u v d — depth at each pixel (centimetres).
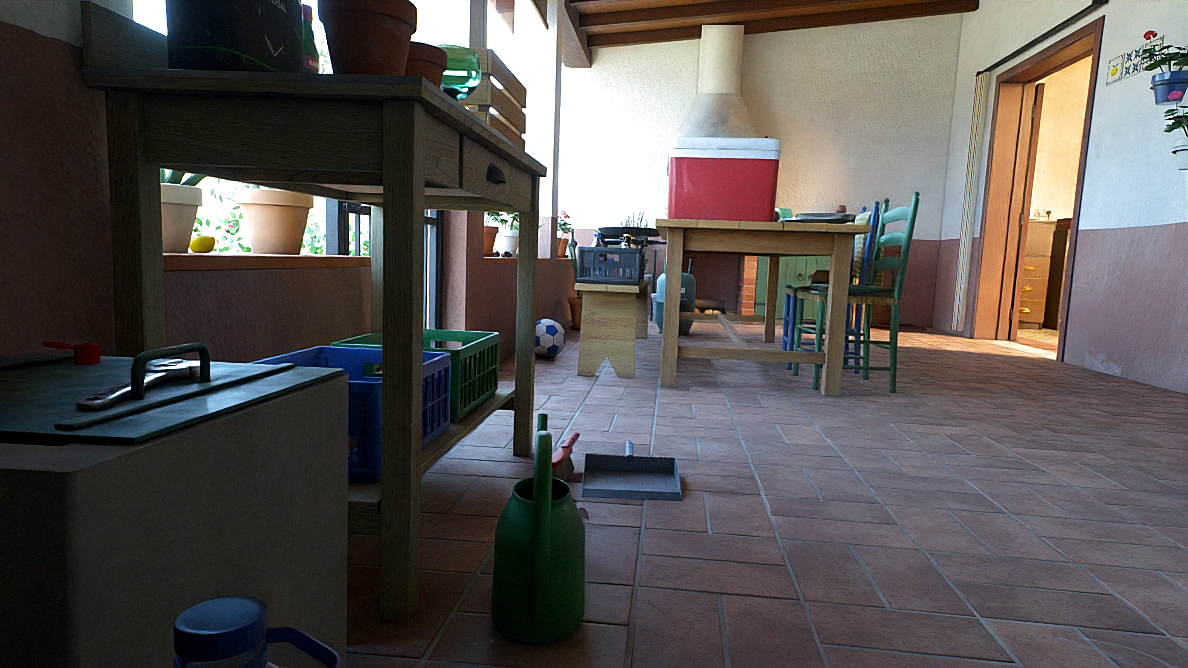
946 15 702.1
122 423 61.6
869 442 247.0
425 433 146.9
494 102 171.1
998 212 619.3
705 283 750.4
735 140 316.7
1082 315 471.3
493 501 174.0
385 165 109.0
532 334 208.5
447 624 116.9
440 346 322.9
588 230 756.6
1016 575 144.6
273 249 186.8
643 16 636.0
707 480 197.0
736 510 174.3
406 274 110.5
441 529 155.5
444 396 157.3
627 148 744.0
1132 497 199.0
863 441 248.1
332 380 88.7
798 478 202.3
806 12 672.8
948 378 399.0
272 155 112.0
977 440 256.7
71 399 70.0
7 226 101.6
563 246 650.2
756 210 319.2
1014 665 112.3
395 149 108.6
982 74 627.6
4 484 51.5
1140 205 420.6
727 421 270.4
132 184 113.2
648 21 637.8
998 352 535.4
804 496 186.9
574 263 571.3
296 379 84.2
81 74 112.6
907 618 124.8
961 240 650.0
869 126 719.0
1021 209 625.1
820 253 324.9
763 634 117.2
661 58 731.6
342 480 92.9
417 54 131.1
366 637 111.9
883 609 128.1
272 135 111.7
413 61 131.6
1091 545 162.5
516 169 183.7
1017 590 137.9
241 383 80.7
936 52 706.2
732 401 309.3
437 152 123.0
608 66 737.5
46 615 52.2
